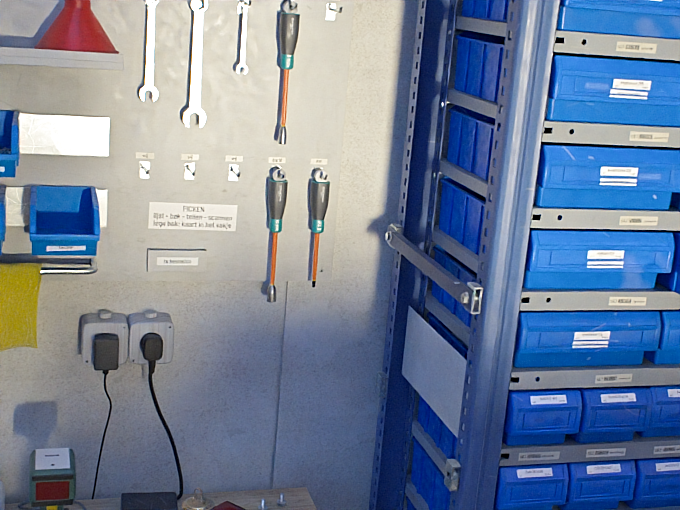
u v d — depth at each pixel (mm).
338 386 1958
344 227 1877
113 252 1761
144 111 1713
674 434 1654
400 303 1883
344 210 1868
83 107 1685
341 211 1867
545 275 1511
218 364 1881
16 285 1651
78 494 1875
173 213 1771
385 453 1957
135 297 1807
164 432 1888
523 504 1583
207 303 1845
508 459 1564
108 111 1698
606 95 1438
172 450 1902
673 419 1619
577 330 1526
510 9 1408
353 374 1960
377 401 1989
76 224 1719
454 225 1768
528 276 1505
